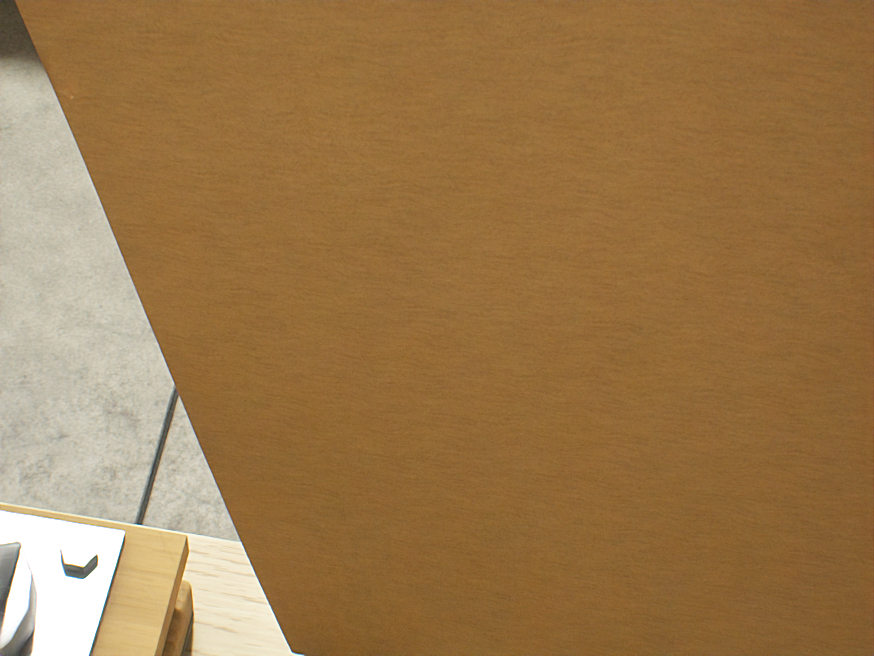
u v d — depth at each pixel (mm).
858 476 535
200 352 559
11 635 695
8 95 2071
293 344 545
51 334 1924
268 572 657
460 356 531
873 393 506
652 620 617
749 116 438
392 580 638
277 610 679
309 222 501
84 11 457
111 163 500
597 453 553
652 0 417
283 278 522
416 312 520
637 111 444
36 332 1925
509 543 601
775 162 448
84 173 2023
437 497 590
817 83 427
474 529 600
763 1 411
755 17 415
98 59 469
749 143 445
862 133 436
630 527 579
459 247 495
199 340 554
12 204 2001
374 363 543
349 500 604
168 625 731
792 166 448
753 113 437
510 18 430
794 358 501
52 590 722
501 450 562
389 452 577
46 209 1999
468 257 497
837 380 505
